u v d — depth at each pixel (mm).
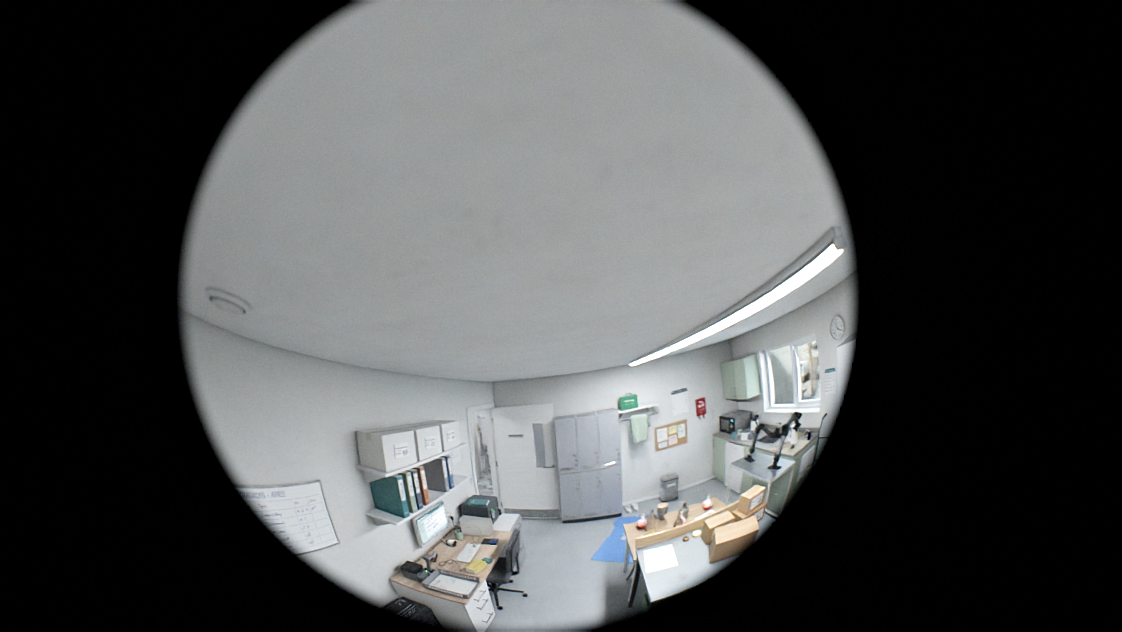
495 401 4035
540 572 1586
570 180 215
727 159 167
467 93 126
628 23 72
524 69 113
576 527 2583
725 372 3142
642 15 63
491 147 174
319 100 95
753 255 373
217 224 138
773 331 2176
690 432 3122
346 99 104
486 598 894
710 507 1266
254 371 686
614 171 204
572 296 511
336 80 87
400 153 164
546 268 384
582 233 301
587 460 3036
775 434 1452
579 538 2255
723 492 2064
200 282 218
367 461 1175
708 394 3240
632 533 1386
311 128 113
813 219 220
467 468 2595
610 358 2109
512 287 441
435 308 507
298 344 793
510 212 255
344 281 350
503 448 3605
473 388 3344
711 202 235
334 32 51
